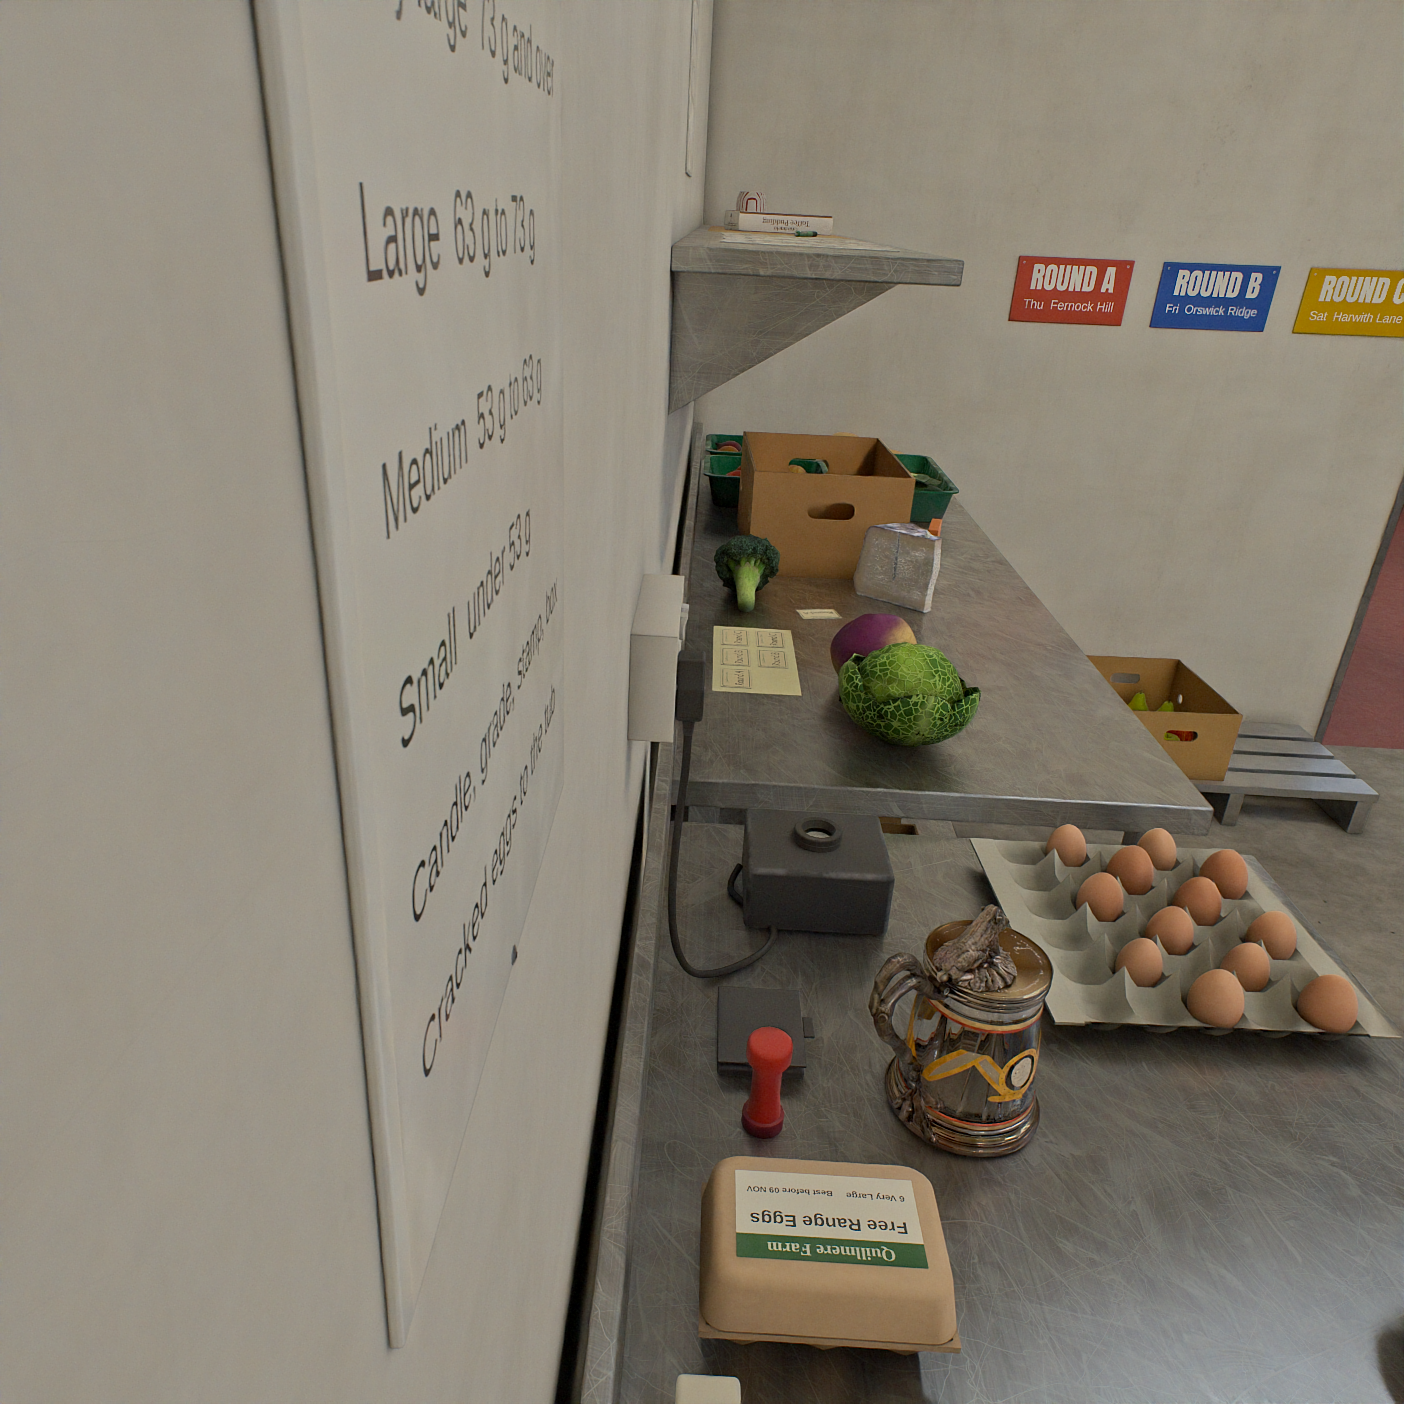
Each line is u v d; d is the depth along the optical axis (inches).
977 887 44.40
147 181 3.78
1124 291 112.78
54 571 3.35
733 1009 35.81
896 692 52.66
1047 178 108.74
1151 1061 35.67
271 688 5.06
